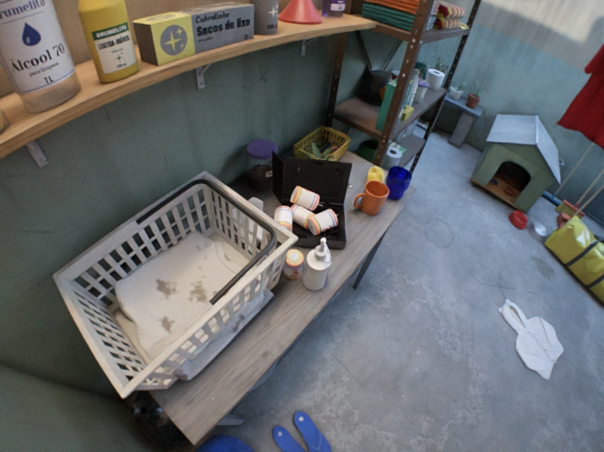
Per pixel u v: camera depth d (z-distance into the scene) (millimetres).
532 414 1145
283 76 841
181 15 338
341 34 884
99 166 522
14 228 412
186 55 378
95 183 533
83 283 626
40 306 533
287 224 733
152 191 686
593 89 1145
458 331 1475
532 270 1806
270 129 951
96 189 542
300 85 937
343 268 770
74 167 473
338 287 731
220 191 622
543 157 1758
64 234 521
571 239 1745
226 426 1085
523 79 2108
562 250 1833
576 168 2177
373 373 1306
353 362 1339
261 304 644
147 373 373
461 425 1132
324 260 630
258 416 1132
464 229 2011
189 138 694
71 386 736
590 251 1635
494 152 2066
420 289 1646
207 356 556
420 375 1305
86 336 391
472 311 1564
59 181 458
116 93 313
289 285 722
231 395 534
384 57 1319
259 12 444
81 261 489
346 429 1122
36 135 253
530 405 1179
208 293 663
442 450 1056
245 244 718
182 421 483
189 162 741
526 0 1687
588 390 1207
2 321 453
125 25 282
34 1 185
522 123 2125
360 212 912
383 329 1467
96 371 819
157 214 611
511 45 2003
